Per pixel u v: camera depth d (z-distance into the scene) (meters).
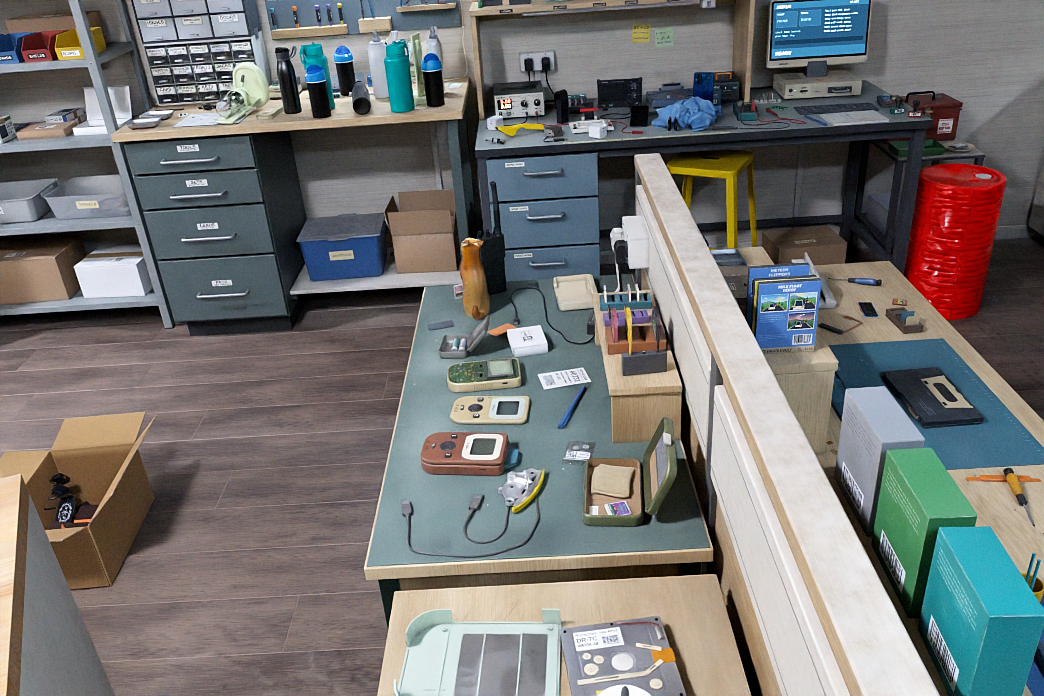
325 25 3.573
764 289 1.373
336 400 3.174
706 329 1.259
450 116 3.175
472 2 3.505
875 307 1.933
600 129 3.136
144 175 3.378
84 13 3.192
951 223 3.232
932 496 0.805
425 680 1.112
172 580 2.395
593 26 3.600
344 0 3.527
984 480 1.386
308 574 2.381
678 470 1.448
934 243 3.300
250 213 3.378
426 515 1.388
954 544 0.749
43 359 3.613
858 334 1.831
